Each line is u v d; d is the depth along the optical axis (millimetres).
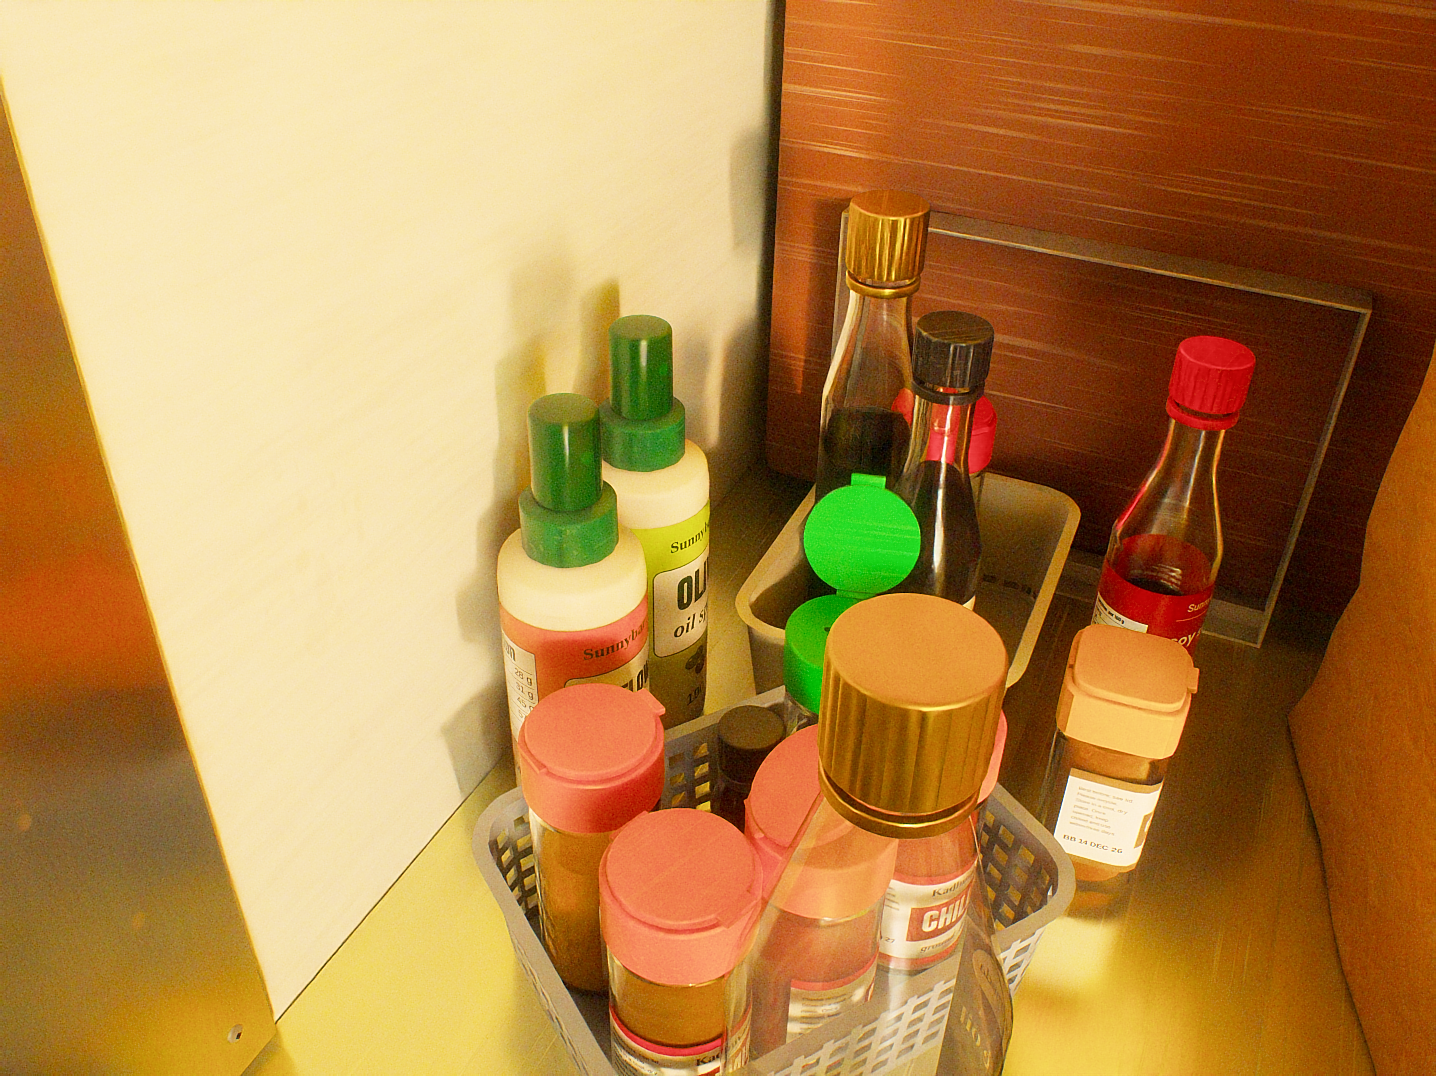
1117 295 573
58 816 308
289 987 433
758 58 601
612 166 497
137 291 298
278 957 423
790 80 587
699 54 542
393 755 459
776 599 566
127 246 292
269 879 407
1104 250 551
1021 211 572
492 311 444
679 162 551
